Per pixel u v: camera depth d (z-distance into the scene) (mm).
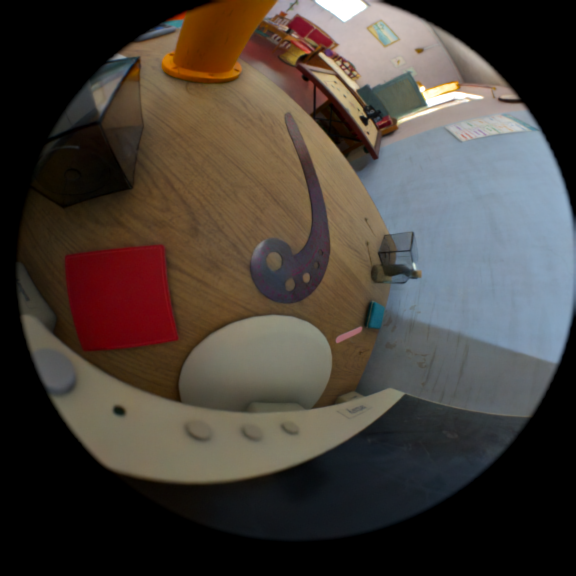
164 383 80
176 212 99
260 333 129
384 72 1213
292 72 1148
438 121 595
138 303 74
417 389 201
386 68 1108
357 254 260
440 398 153
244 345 117
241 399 105
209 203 116
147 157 75
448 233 330
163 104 68
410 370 240
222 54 58
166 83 58
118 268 65
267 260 152
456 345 194
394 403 105
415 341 272
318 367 170
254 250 143
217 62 67
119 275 66
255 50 738
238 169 132
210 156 112
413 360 249
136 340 69
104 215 58
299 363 149
